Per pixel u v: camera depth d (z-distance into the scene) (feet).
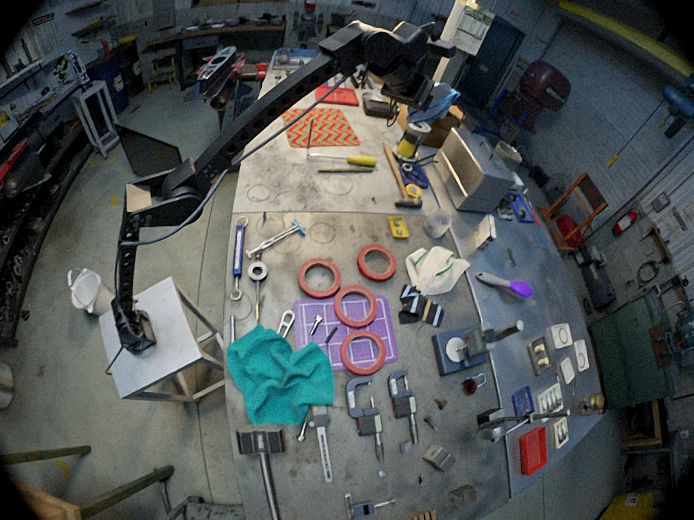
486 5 1.568
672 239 4.050
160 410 3.327
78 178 5.134
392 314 2.136
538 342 2.287
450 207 2.986
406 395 1.753
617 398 4.400
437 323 2.159
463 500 1.287
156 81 8.903
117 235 4.717
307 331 1.910
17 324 2.564
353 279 2.223
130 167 5.810
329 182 2.741
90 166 5.474
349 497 1.286
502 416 1.648
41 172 2.853
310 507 1.225
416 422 1.708
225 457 3.261
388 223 2.621
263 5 7.250
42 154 3.475
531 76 6.533
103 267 4.242
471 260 2.635
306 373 1.725
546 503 3.249
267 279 2.056
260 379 1.637
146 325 1.868
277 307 1.961
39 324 2.921
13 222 2.538
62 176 4.571
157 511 2.179
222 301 4.717
